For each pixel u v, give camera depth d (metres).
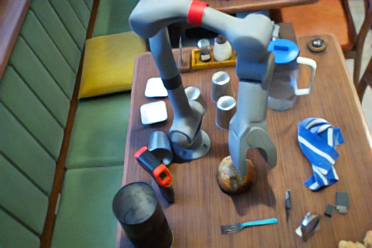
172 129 1.091
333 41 1.385
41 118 1.497
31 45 1.528
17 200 1.283
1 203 1.213
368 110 2.079
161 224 0.932
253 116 0.882
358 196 1.036
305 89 1.206
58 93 1.651
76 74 1.859
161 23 0.834
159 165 1.001
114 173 1.538
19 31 1.478
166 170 1.004
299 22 1.876
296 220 1.023
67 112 1.702
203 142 1.187
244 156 0.905
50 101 1.577
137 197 0.976
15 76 1.392
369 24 1.669
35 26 1.569
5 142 1.274
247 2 1.584
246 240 1.012
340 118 1.190
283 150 1.154
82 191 1.510
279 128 1.201
